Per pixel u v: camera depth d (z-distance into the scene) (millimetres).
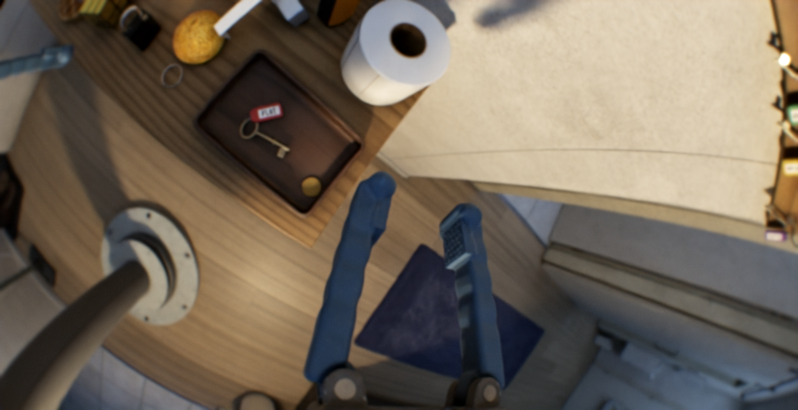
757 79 69
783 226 93
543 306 1951
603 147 330
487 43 309
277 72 280
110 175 686
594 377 2719
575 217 1690
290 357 1169
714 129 154
